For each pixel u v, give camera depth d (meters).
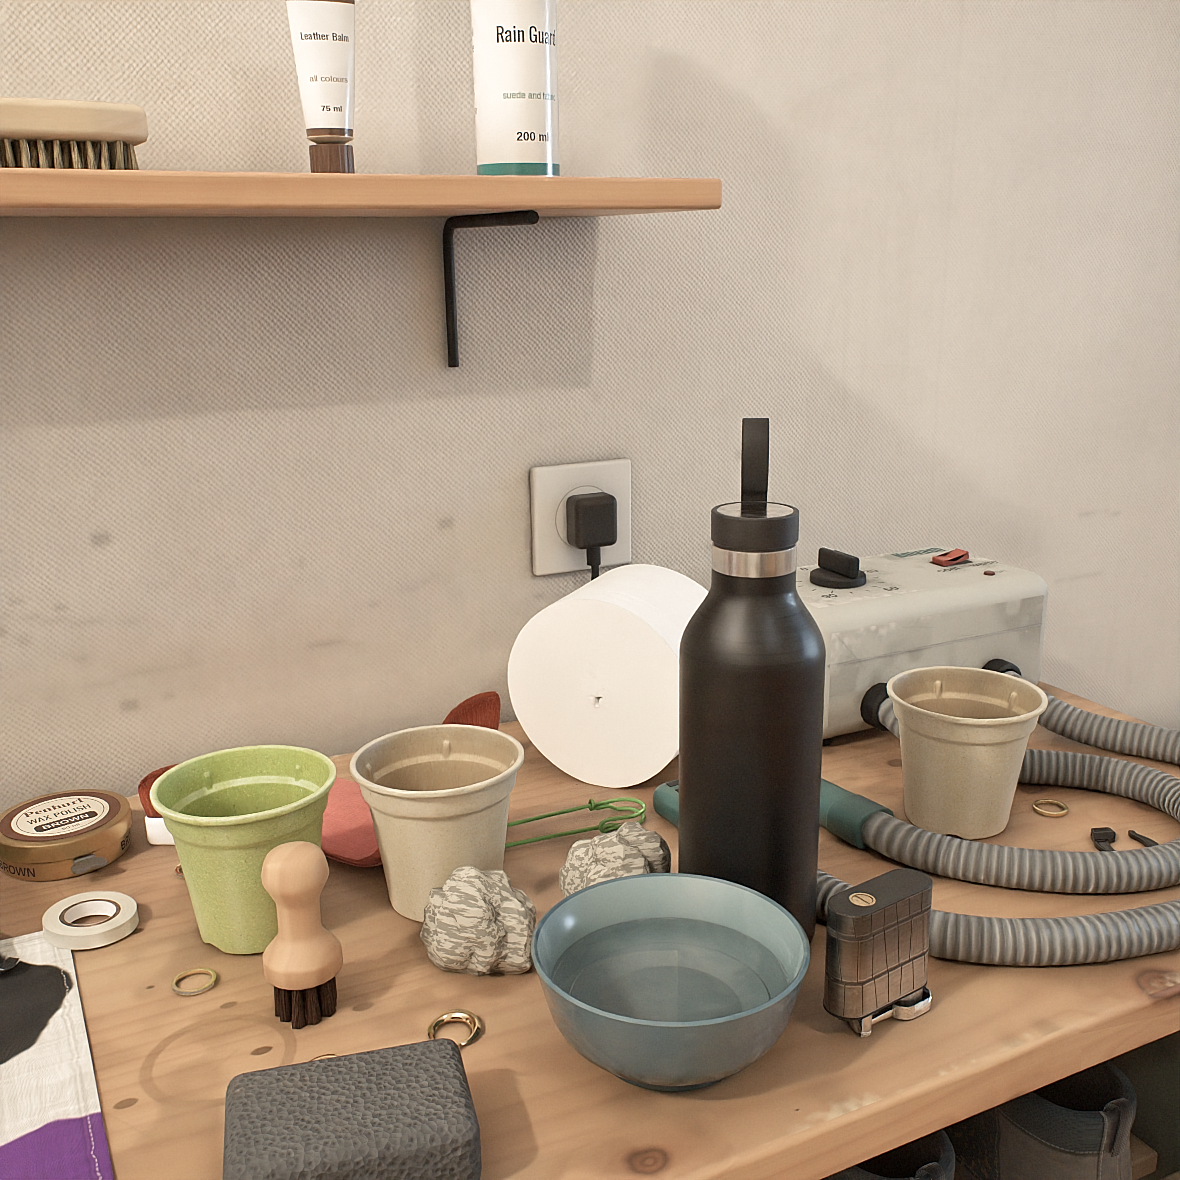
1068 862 0.679
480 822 0.648
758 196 0.961
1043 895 0.686
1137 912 0.624
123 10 0.736
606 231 0.910
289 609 0.869
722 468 1.006
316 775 0.672
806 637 0.585
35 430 0.768
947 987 0.602
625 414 0.954
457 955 0.607
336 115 0.710
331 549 0.873
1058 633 1.236
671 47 0.899
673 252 0.939
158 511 0.813
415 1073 0.496
